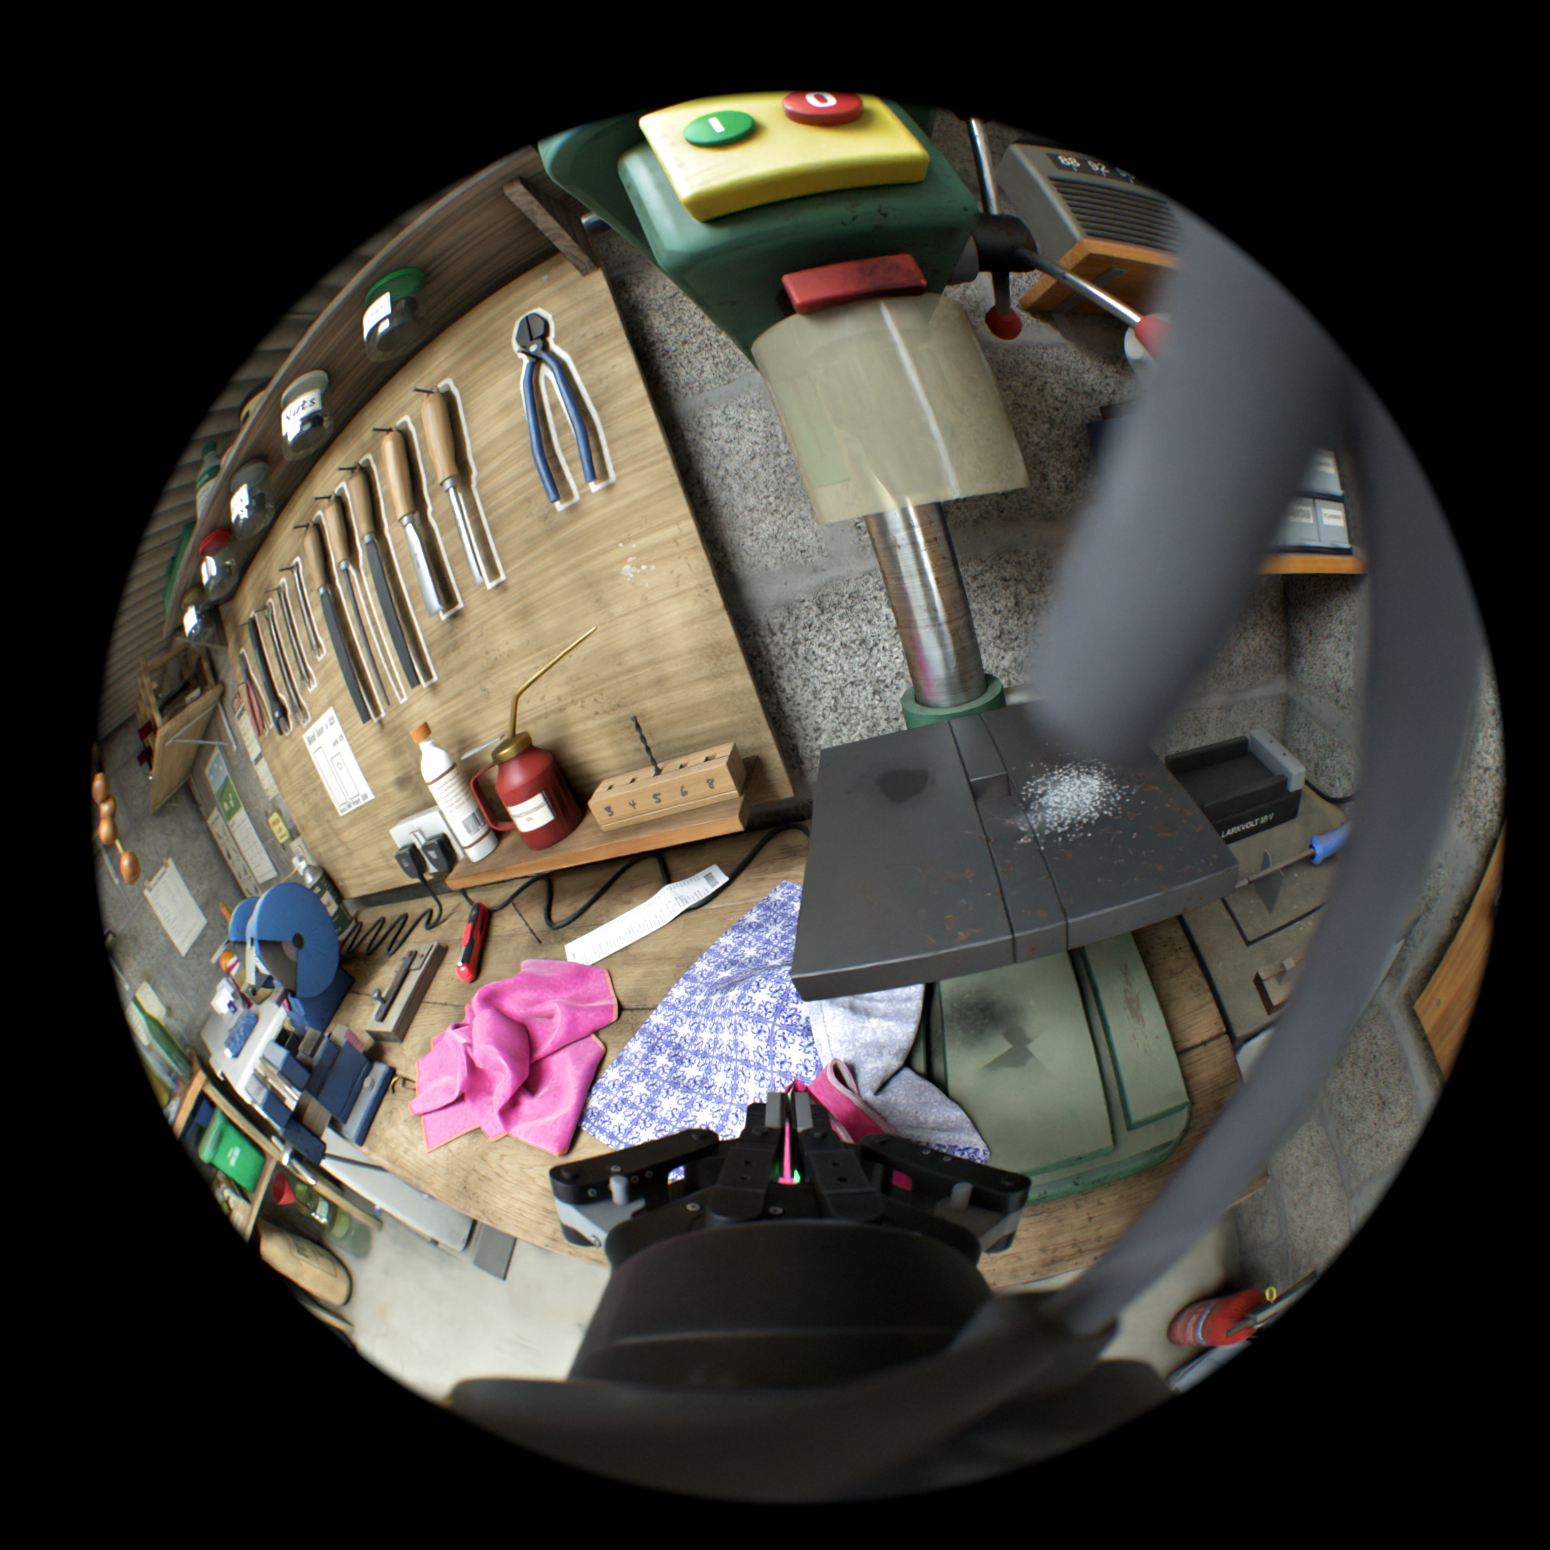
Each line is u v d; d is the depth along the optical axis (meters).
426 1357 0.406
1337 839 0.283
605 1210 0.097
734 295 0.117
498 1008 0.449
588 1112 0.348
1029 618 0.504
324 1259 0.537
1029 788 0.216
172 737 0.470
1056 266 0.101
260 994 0.688
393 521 0.422
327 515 0.375
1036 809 0.203
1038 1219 0.196
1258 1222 0.380
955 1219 0.100
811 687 0.569
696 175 0.052
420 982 0.537
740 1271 0.051
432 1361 0.401
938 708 0.319
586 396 0.363
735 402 0.415
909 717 0.331
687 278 0.096
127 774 0.496
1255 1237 0.364
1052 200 0.134
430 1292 0.656
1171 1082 0.206
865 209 0.070
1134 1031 0.247
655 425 0.383
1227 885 0.140
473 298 0.286
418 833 0.612
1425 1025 0.149
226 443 0.196
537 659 0.512
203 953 0.799
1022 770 0.228
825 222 0.076
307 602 0.471
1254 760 0.440
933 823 0.218
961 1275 0.054
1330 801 0.364
